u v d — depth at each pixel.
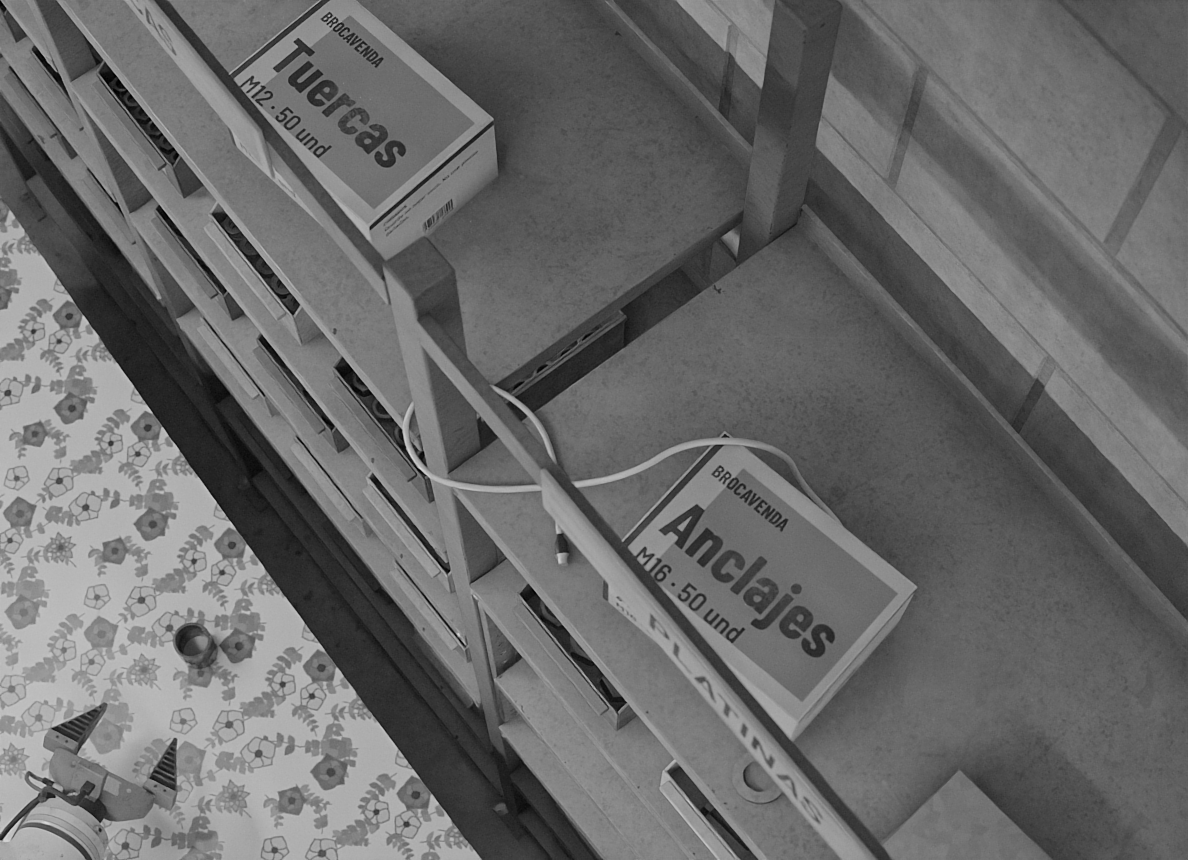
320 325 1.728
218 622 2.588
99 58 2.506
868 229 1.785
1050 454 1.757
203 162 1.768
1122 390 1.567
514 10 1.826
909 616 1.626
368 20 1.705
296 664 2.570
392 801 2.508
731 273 1.733
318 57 1.692
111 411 2.691
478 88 1.796
